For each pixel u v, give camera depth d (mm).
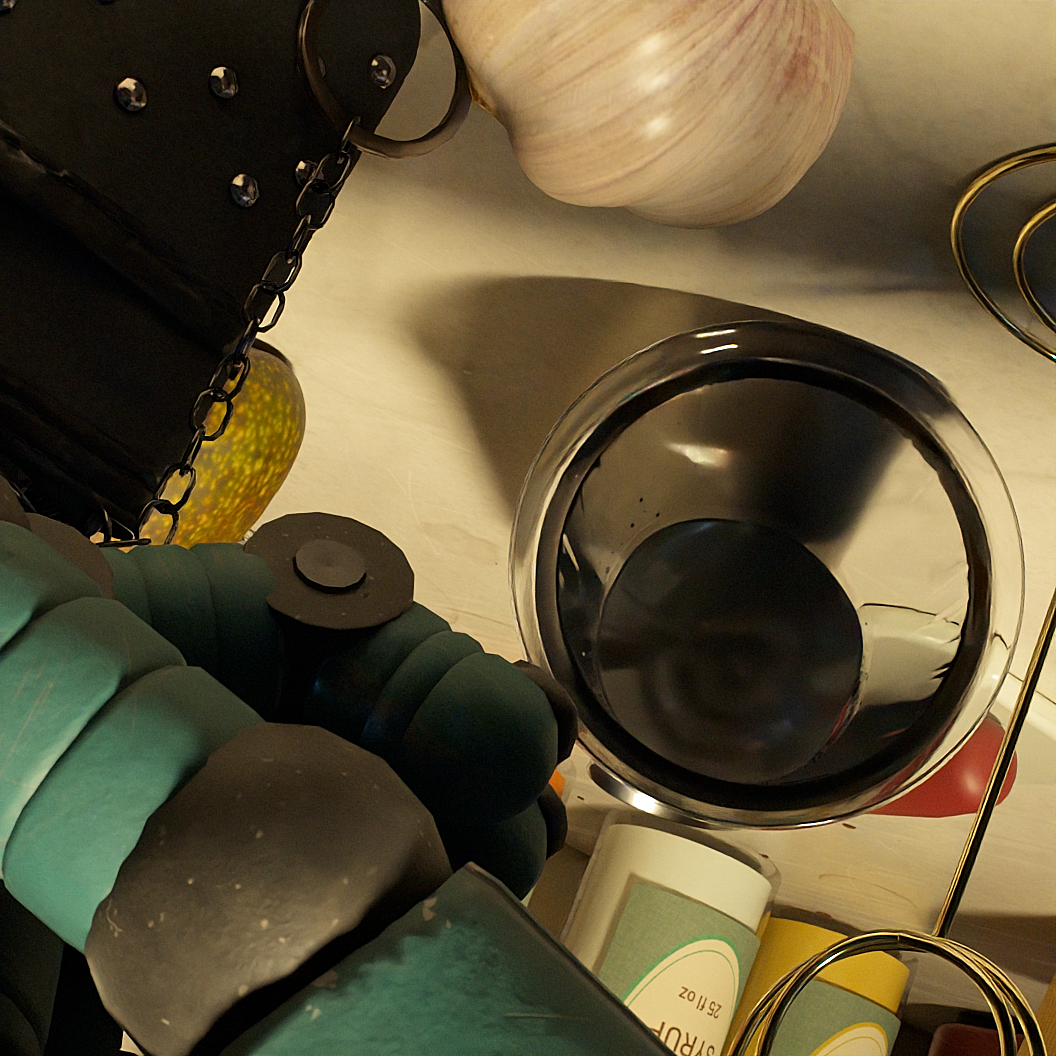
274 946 99
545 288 339
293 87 244
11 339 220
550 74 187
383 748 143
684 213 201
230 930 99
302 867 100
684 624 386
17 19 219
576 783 702
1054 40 222
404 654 144
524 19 186
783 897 751
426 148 251
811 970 232
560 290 338
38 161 219
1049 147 242
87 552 141
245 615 142
